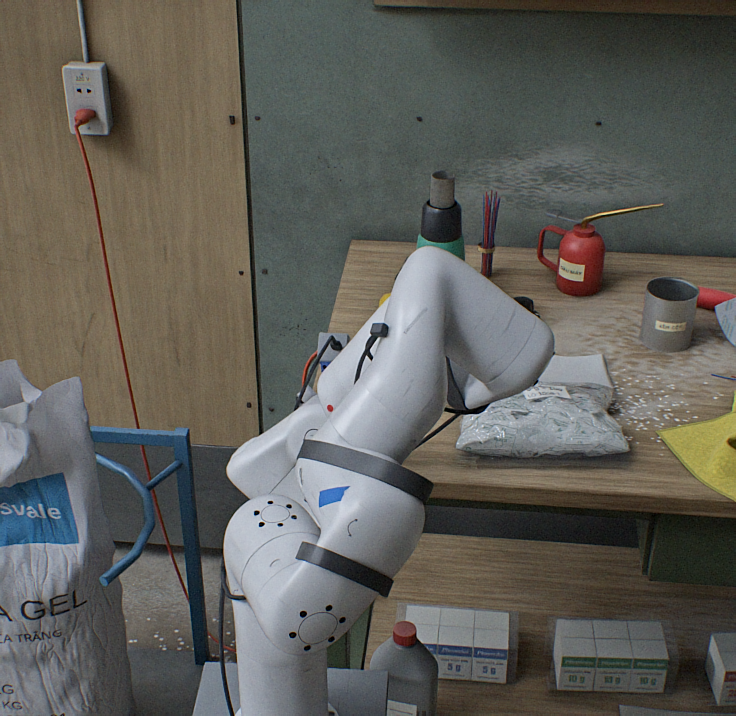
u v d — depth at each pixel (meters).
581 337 2.051
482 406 1.396
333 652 1.981
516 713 2.237
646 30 2.081
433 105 2.191
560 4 2.061
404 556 1.209
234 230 2.364
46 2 2.169
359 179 2.280
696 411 1.878
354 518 1.169
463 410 1.376
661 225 2.263
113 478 2.715
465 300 1.242
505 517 2.654
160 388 2.575
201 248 2.392
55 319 2.514
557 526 2.651
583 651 2.242
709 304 2.107
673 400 1.902
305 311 2.440
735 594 2.484
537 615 2.439
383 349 1.225
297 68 2.182
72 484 2.009
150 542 2.801
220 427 2.611
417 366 1.206
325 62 2.171
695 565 1.799
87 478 2.023
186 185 2.325
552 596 2.482
